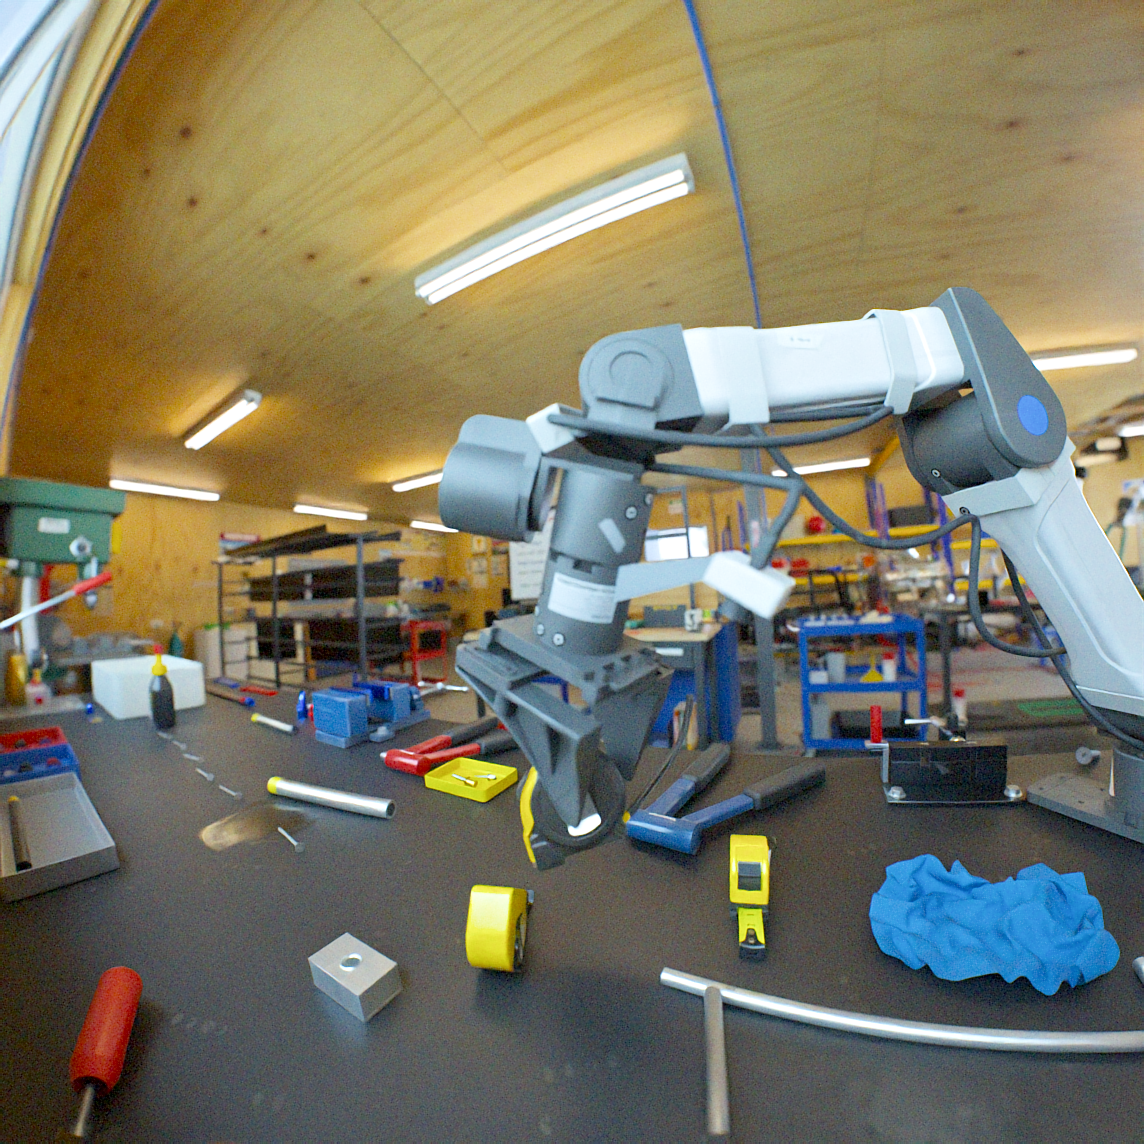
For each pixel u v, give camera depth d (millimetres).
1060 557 222
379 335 2148
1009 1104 92
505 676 236
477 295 1918
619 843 370
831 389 235
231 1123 105
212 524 5072
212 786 467
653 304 2068
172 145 898
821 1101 123
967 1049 125
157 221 1147
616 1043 171
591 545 233
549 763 235
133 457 3267
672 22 793
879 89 908
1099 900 177
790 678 4498
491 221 1478
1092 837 236
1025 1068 104
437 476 4752
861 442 4426
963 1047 127
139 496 4266
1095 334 1987
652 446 272
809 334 237
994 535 261
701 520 6802
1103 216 1143
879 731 411
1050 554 227
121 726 668
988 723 1975
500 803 461
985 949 178
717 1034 160
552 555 254
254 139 971
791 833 354
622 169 1277
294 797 450
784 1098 128
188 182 1042
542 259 1713
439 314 2033
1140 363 2220
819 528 5578
